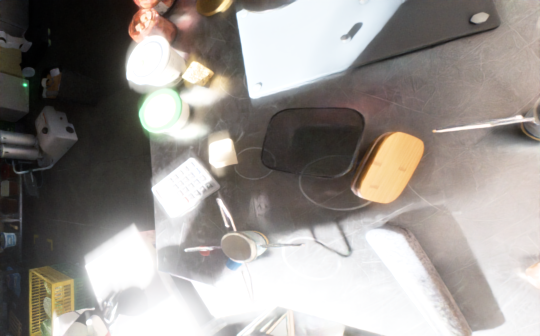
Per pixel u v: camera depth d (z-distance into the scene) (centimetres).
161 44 52.6
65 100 197.5
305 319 60.2
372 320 31.5
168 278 68.9
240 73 49.2
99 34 215.9
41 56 309.5
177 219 60.4
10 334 339.8
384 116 31.7
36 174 319.1
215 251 51.9
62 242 253.3
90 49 227.0
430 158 27.9
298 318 61.5
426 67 28.2
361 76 33.9
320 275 37.0
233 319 101.9
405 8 29.2
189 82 59.3
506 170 22.7
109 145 197.6
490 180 23.7
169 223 62.3
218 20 53.4
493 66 23.5
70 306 173.0
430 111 28.0
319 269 37.2
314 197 38.3
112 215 190.3
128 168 178.2
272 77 43.4
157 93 59.7
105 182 199.6
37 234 306.7
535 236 20.8
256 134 46.3
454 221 25.9
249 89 46.8
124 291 52.5
